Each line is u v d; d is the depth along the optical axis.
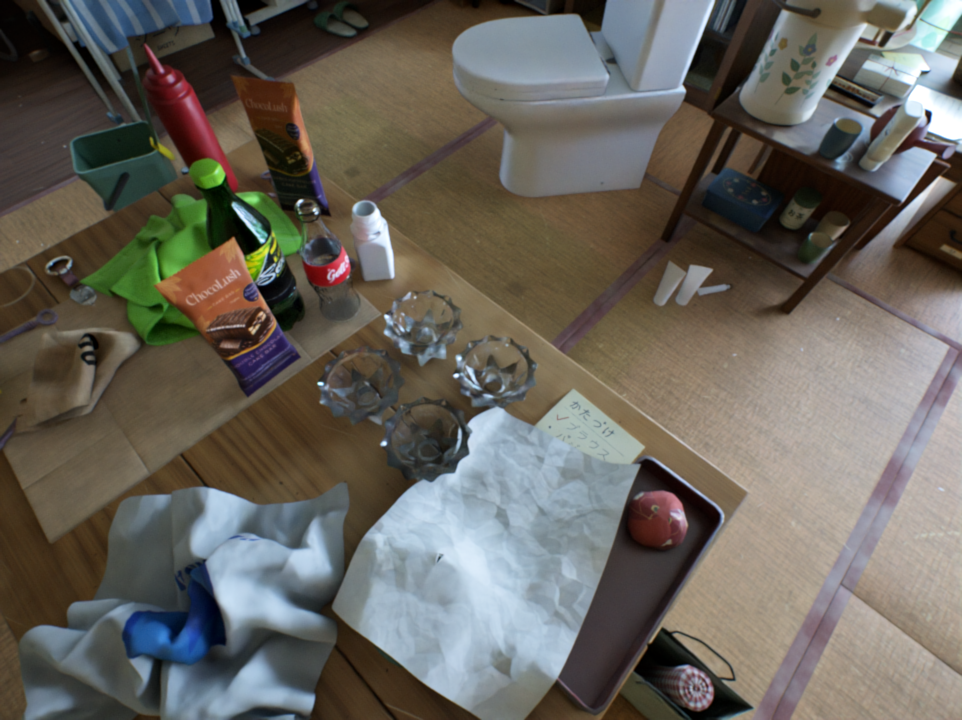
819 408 1.372
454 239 1.675
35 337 0.622
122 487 0.528
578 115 1.470
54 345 0.578
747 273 1.617
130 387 0.588
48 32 2.300
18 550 0.499
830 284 1.597
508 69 1.389
